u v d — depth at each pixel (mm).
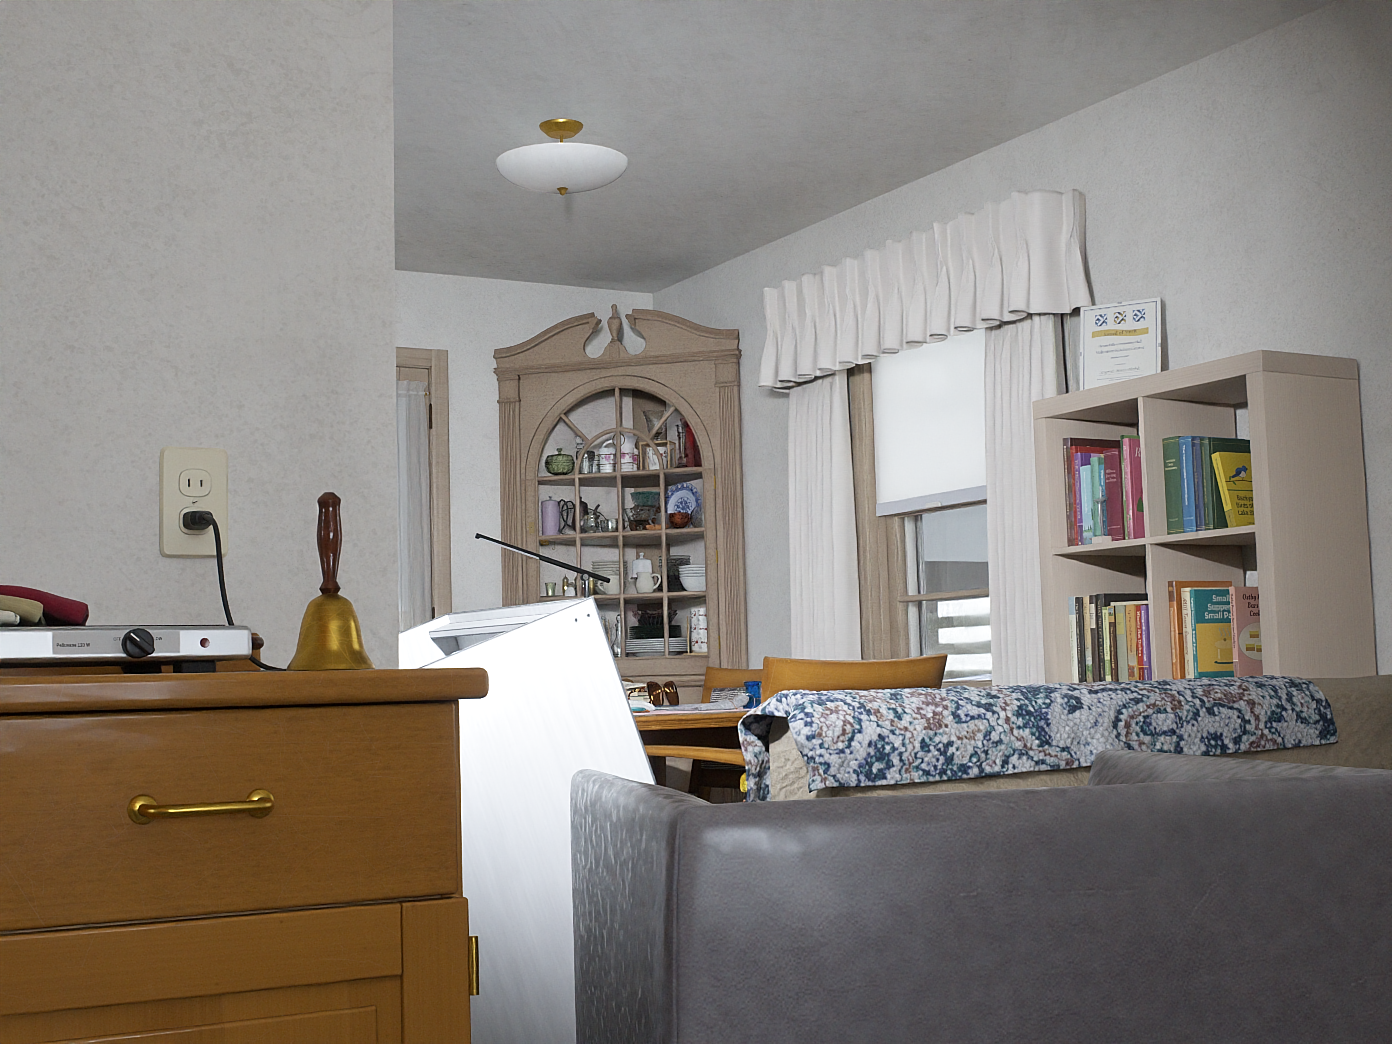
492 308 6951
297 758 1311
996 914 1436
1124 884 1462
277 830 1299
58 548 1735
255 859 1289
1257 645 4150
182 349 1815
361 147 1933
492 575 6843
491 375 6922
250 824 1289
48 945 1212
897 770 2865
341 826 1323
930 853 1435
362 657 1421
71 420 1753
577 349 6816
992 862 1443
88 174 1784
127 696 1243
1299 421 4041
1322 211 4277
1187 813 1484
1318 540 4035
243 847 1285
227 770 1285
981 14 4290
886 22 4328
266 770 1299
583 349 6820
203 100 1850
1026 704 3047
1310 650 3988
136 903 1244
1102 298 4955
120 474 1772
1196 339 4637
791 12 4247
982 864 1441
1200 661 4222
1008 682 5067
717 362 6657
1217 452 4198
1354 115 4196
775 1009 1393
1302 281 4328
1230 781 1510
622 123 5064
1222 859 1481
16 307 1737
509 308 6988
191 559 1799
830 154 5423
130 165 1806
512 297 6999
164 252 1815
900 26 4358
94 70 1796
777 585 6419
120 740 1250
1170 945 1460
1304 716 3349
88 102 1790
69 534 1742
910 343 5379
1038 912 1443
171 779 1265
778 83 4758
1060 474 4653
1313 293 4297
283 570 1845
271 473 1849
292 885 1300
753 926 1399
